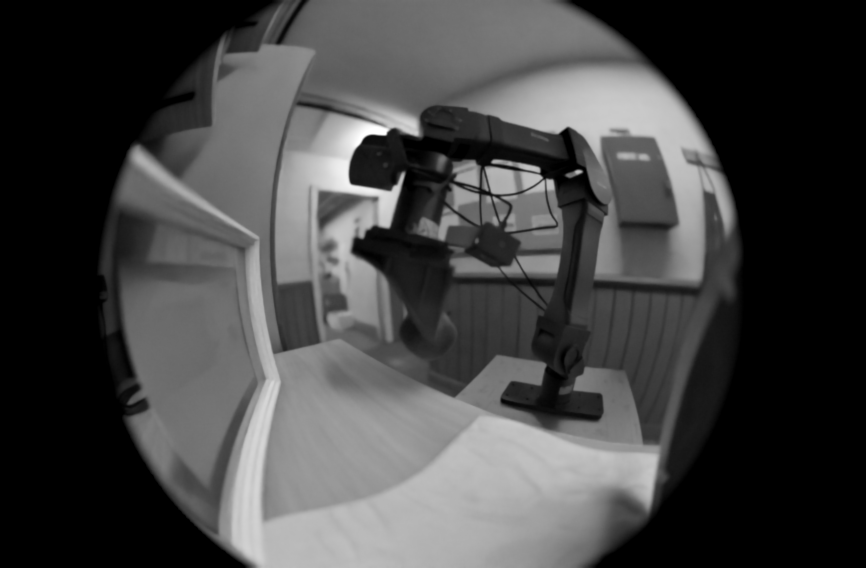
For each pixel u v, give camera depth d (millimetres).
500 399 327
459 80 995
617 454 74
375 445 150
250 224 310
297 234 1946
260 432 126
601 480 60
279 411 178
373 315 2989
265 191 321
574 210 242
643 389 580
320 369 299
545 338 272
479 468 117
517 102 888
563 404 251
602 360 810
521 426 156
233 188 265
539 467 102
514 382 365
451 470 119
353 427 173
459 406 207
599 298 823
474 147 219
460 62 787
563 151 209
